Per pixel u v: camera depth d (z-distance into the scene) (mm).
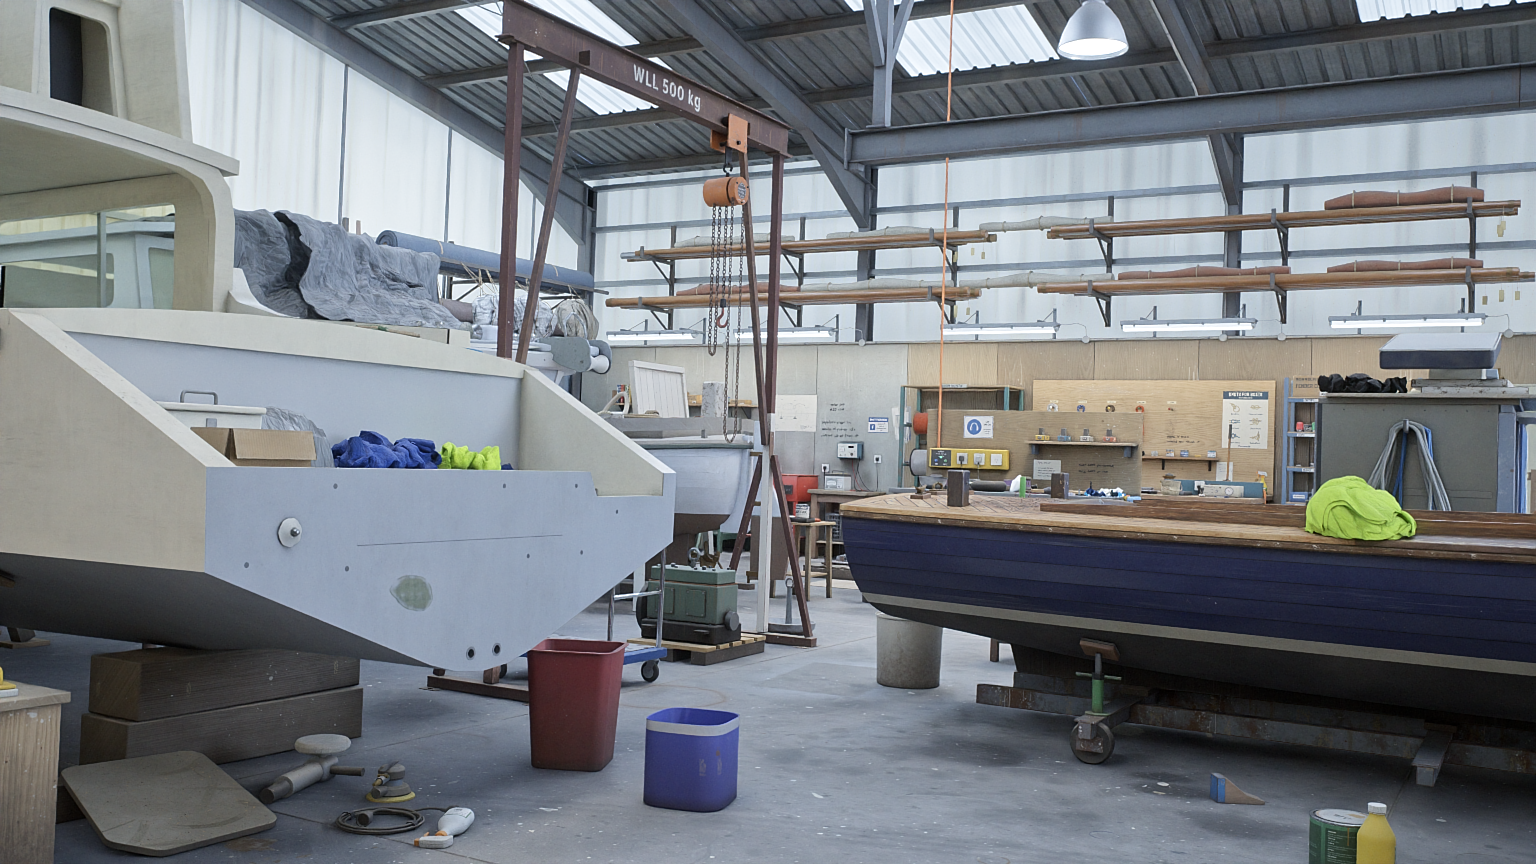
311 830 3828
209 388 3912
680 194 16888
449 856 3630
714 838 3887
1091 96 13430
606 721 4665
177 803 3799
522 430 5080
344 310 7854
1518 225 12267
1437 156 12616
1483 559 4109
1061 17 12011
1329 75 12396
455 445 4794
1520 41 11411
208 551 3095
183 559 3118
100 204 6319
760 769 4767
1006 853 3838
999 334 14701
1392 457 6536
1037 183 14561
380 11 13605
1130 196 13939
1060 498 6497
